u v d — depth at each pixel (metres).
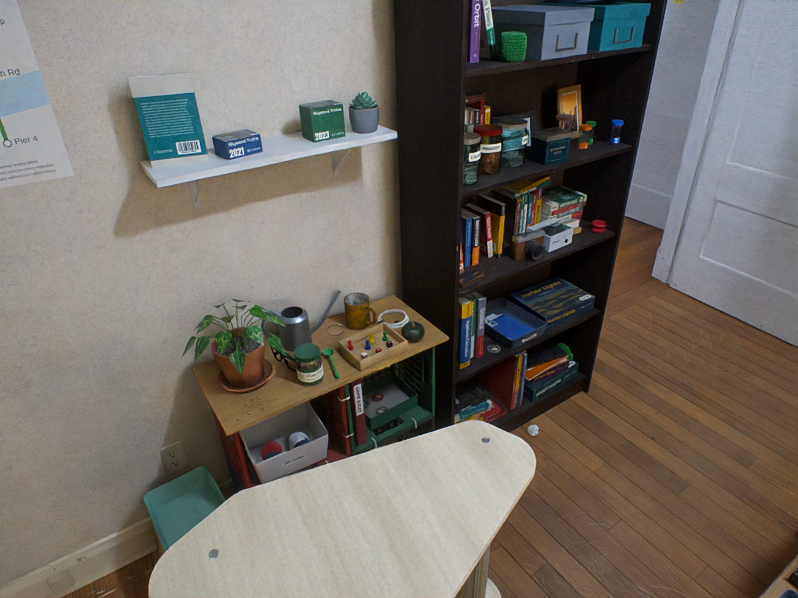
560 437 2.221
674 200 3.046
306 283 1.749
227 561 0.822
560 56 1.500
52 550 1.648
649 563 1.744
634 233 3.859
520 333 2.082
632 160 1.880
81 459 1.572
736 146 2.645
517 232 1.970
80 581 1.723
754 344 2.717
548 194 2.081
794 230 2.533
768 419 2.274
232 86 1.364
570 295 2.211
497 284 2.224
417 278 1.823
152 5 1.196
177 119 1.231
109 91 1.221
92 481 1.623
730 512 1.895
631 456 2.125
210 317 1.402
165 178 1.198
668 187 3.746
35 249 1.274
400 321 1.771
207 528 0.872
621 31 1.594
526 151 1.824
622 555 1.770
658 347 2.718
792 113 2.396
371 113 1.439
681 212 3.022
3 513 1.509
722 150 2.699
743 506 1.914
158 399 1.630
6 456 1.445
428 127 1.506
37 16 1.094
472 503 0.900
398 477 0.951
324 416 1.815
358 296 1.754
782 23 2.324
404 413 1.887
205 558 0.827
